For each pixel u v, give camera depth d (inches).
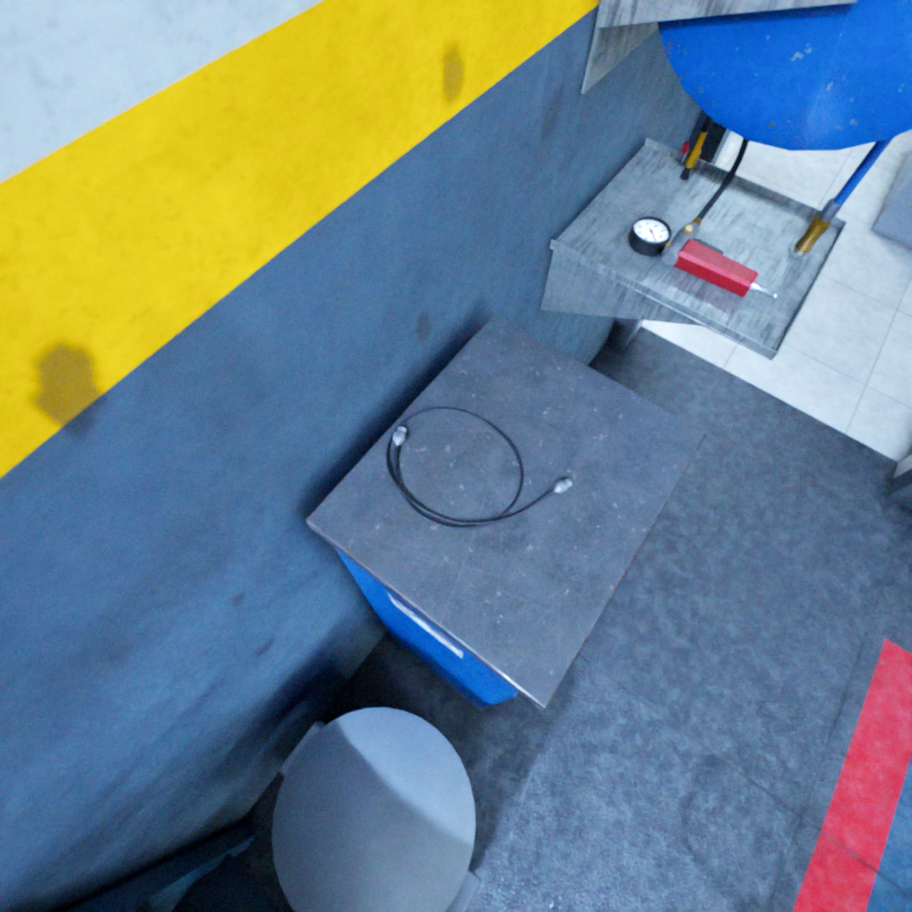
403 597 21.23
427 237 20.07
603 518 22.76
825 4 16.92
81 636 15.97
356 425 23.81
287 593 27.82
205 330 13.56
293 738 47.73
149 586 17.48
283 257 14.44
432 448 24.33
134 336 11.92
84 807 21.95
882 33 17.05
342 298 17.72
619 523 22.65
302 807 32.68
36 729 16.54
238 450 17.52
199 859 37.50
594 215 33.64
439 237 20.81
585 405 25.46
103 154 9.34
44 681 15.65
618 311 33.68
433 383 26.02
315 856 31.44
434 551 22.05
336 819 32.18
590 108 26.06
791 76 19.41
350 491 23.30
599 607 21.00
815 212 33.51
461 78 16.51
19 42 7.56
